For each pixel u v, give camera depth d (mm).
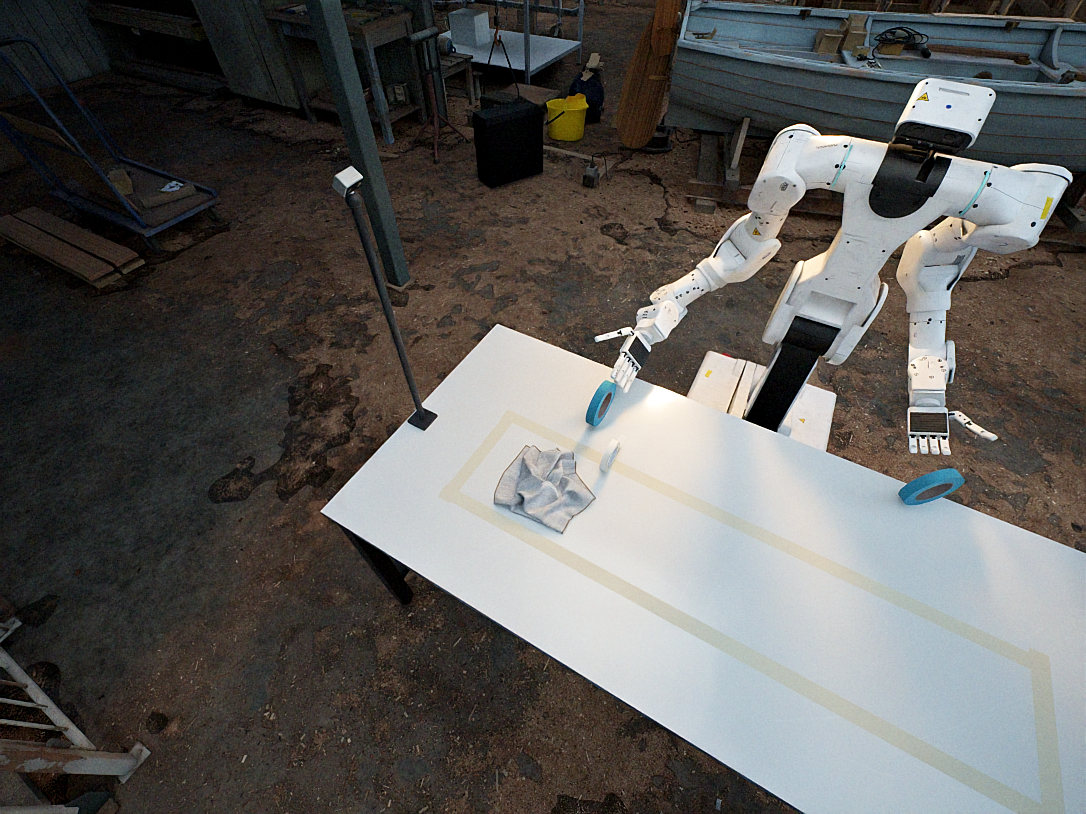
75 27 5073
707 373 1872
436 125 3933
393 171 3823
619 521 1114
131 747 1408
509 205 3472
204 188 3141
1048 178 871
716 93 2980
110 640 1596
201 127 4406
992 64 3241
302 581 1724
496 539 1085
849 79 2597
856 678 906
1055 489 1968
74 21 5050
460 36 5263
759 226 1232
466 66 4445
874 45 3486
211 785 1352
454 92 5000
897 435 2146
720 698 885
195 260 3024
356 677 1528
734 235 1317
